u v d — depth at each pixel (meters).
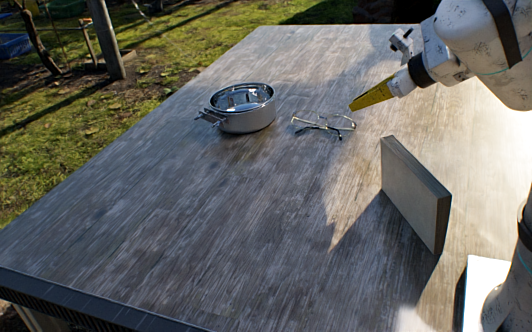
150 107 3.379
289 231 0.721
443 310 0.560
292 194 0.802
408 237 0.674
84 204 0.864
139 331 0.599
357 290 0.603
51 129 3.259
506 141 0.851
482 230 0.665
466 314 0.530
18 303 0.726
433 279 0.602
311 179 0.833
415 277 0.609
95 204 0.859
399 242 0.668
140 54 4.548
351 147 0.907
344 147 0.911
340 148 0.910
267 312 0.593
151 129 1.099
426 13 3.700
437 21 0.585
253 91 1.102
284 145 0.949
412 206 0.667
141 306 0.631
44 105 3.700
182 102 1.212
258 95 1.103
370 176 0.816
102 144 2.974
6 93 4.078
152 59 4.327
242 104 1.124
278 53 1.439
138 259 0.713
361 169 0.838
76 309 0.646
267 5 5.533
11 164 2.901
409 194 0.666
